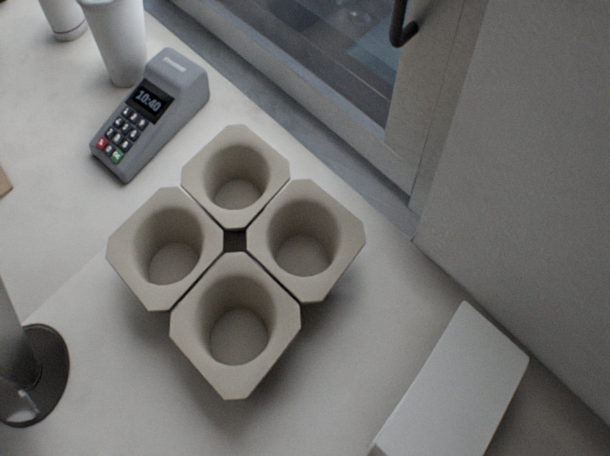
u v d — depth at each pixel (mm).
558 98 323
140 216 500
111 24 580
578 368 440
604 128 305
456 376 423
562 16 290
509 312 482
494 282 478
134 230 493
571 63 301
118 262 472
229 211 506
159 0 786
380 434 398
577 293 397
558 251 392
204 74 620
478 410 407
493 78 358
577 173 340
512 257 440
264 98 664
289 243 542
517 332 487
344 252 485
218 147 553
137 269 484
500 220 429
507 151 384
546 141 349
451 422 401
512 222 419
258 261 480
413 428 399
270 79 683
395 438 394
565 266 394
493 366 427
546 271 414
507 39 331
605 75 286
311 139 627
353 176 597
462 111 400
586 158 328
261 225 498
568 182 351
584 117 314
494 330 446
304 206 523
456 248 498
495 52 345
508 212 416
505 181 402
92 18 573
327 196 519
